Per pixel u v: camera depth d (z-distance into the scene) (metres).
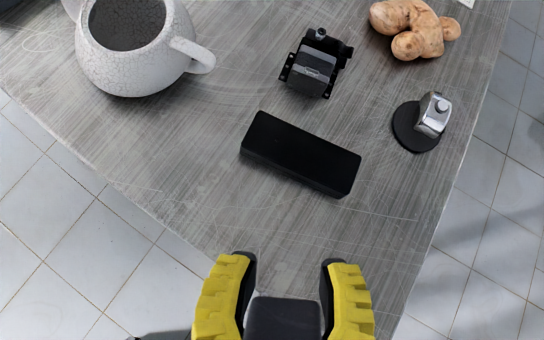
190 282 0.967
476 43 0.556
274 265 0.360
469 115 0.489
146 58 0.377
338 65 0.480
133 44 0.456
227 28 0.499
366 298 0.170
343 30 0.528
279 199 0.397
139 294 0.927
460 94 0.505
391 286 0.364
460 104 0.496
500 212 1.213
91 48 0.367
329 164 0.395
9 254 0.911
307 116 0.454
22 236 0.942
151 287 0.942
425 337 0.976
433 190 0.428
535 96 1.497
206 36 0.487
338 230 0.388
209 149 0.413
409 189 0.424
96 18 0.446
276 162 0.387
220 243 0.363
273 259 0.363
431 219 0.409
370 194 0.415
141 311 0.906
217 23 0.500
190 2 0.510
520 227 1.193
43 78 0.418
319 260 0.369
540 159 1.344
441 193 0.427
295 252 0.370
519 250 1.150
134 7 0.472
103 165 0.381
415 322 0.996
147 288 0.939
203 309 0.155
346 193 0.381
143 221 1.030
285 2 0.536
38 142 1.085
